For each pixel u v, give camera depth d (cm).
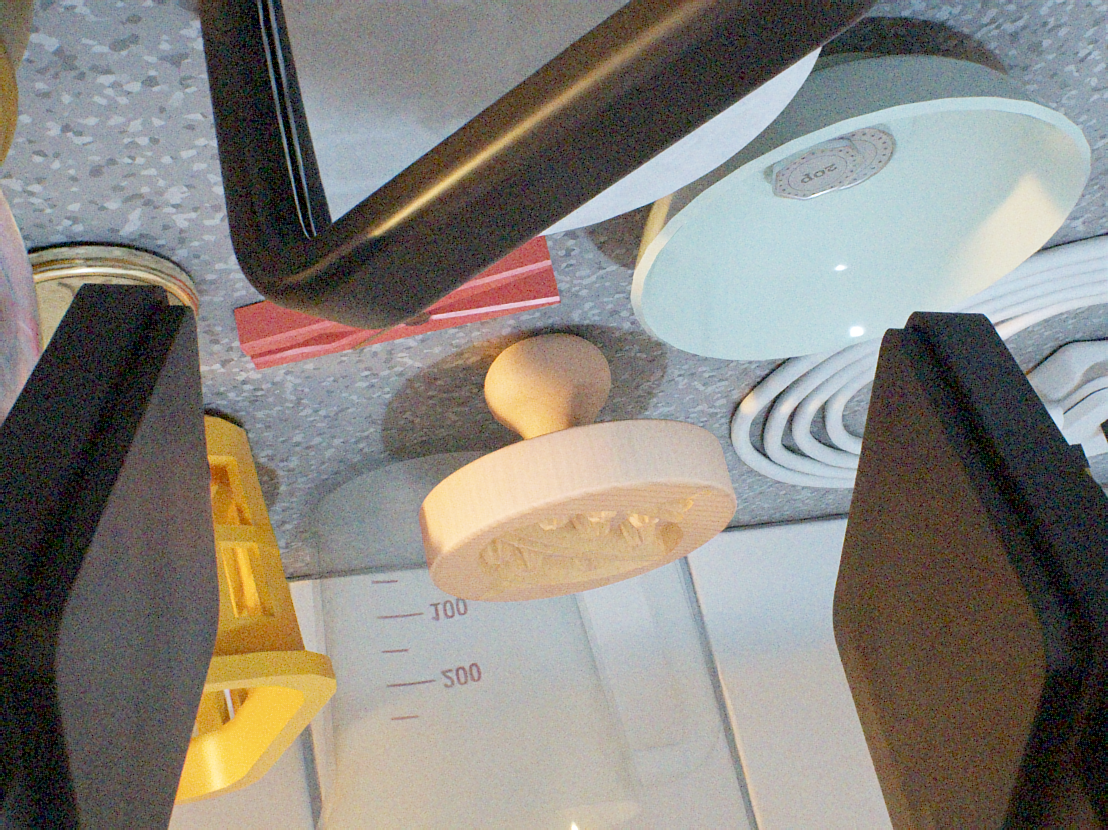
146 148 25.8
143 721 8.7
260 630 32.8
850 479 53.4
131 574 8.3
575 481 32.2
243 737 39.8
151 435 8.7
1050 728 7.7
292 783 45.1
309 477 41.3
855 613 11.2
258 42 12.0
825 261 33.4
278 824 44.4
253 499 35.1
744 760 51.6
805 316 33.6
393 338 32.6
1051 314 42.9
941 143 30.9
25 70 23.2
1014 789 7.9
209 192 27.5
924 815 9.4
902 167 31.8
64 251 27.5
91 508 7.6
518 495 32.3
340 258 10.3
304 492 42.2
